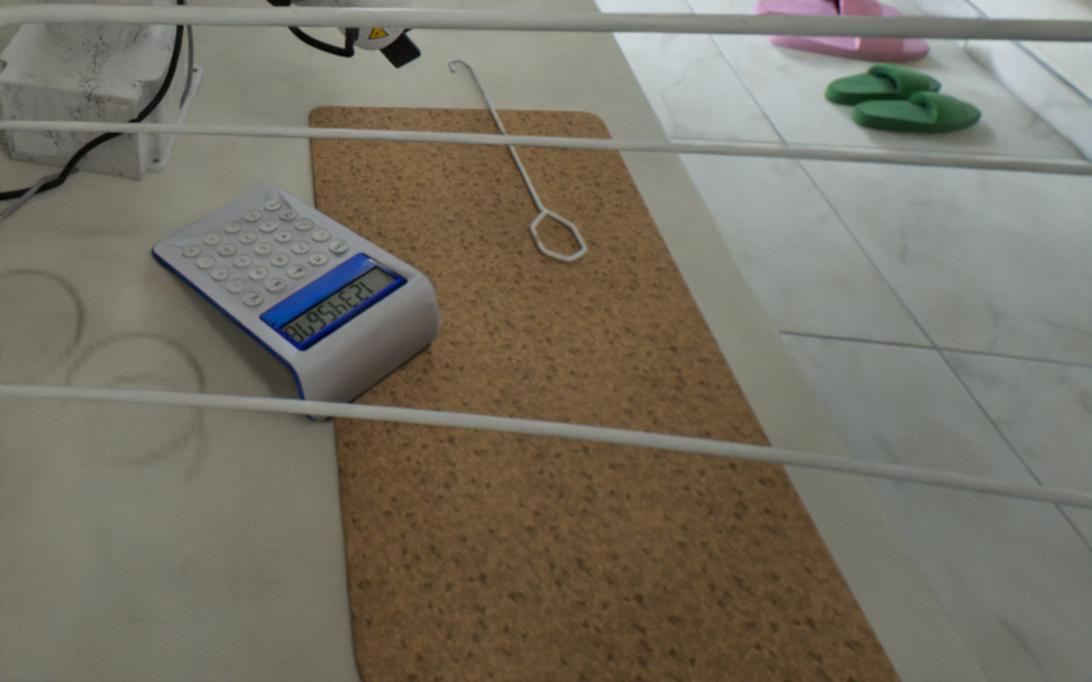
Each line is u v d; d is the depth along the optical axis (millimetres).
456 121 739
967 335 1483
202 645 456
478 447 523
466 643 450
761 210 1682
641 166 698
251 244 626
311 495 508
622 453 520
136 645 457
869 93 1886
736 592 468
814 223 1657
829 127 1850
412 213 661
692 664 445
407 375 558
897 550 488
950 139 1818
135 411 550
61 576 482
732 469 513
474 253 630
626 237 639
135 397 308
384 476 511
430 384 553
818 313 1511
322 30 855
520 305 596
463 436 528
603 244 634
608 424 532
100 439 538
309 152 721
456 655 447
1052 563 1239
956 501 1291
